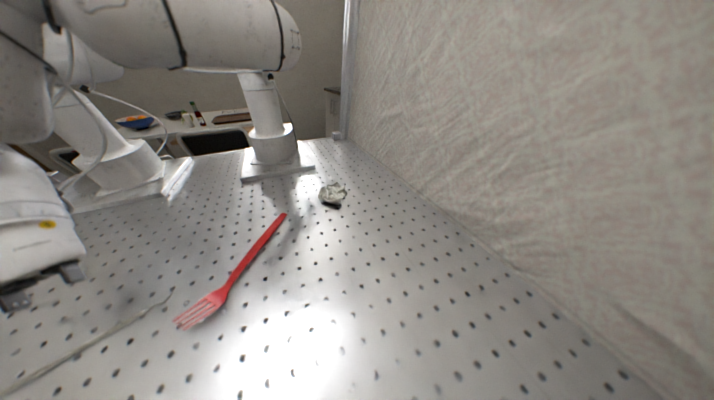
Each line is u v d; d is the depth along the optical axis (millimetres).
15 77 138
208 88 1841
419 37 254
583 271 149
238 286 204
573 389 127
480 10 178
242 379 141
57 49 235
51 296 199
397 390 133
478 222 232
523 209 182
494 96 185
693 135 94
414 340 158
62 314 184
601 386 127
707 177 93
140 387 138
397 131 348
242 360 156
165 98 1781
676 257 106
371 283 201
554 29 135
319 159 477
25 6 132
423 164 303
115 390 137
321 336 163
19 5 129
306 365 147
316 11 1696
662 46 97
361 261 225
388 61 327
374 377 147
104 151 236
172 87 1741
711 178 92
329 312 179
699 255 99
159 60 157
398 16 281
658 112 103
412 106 297
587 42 122
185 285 207
